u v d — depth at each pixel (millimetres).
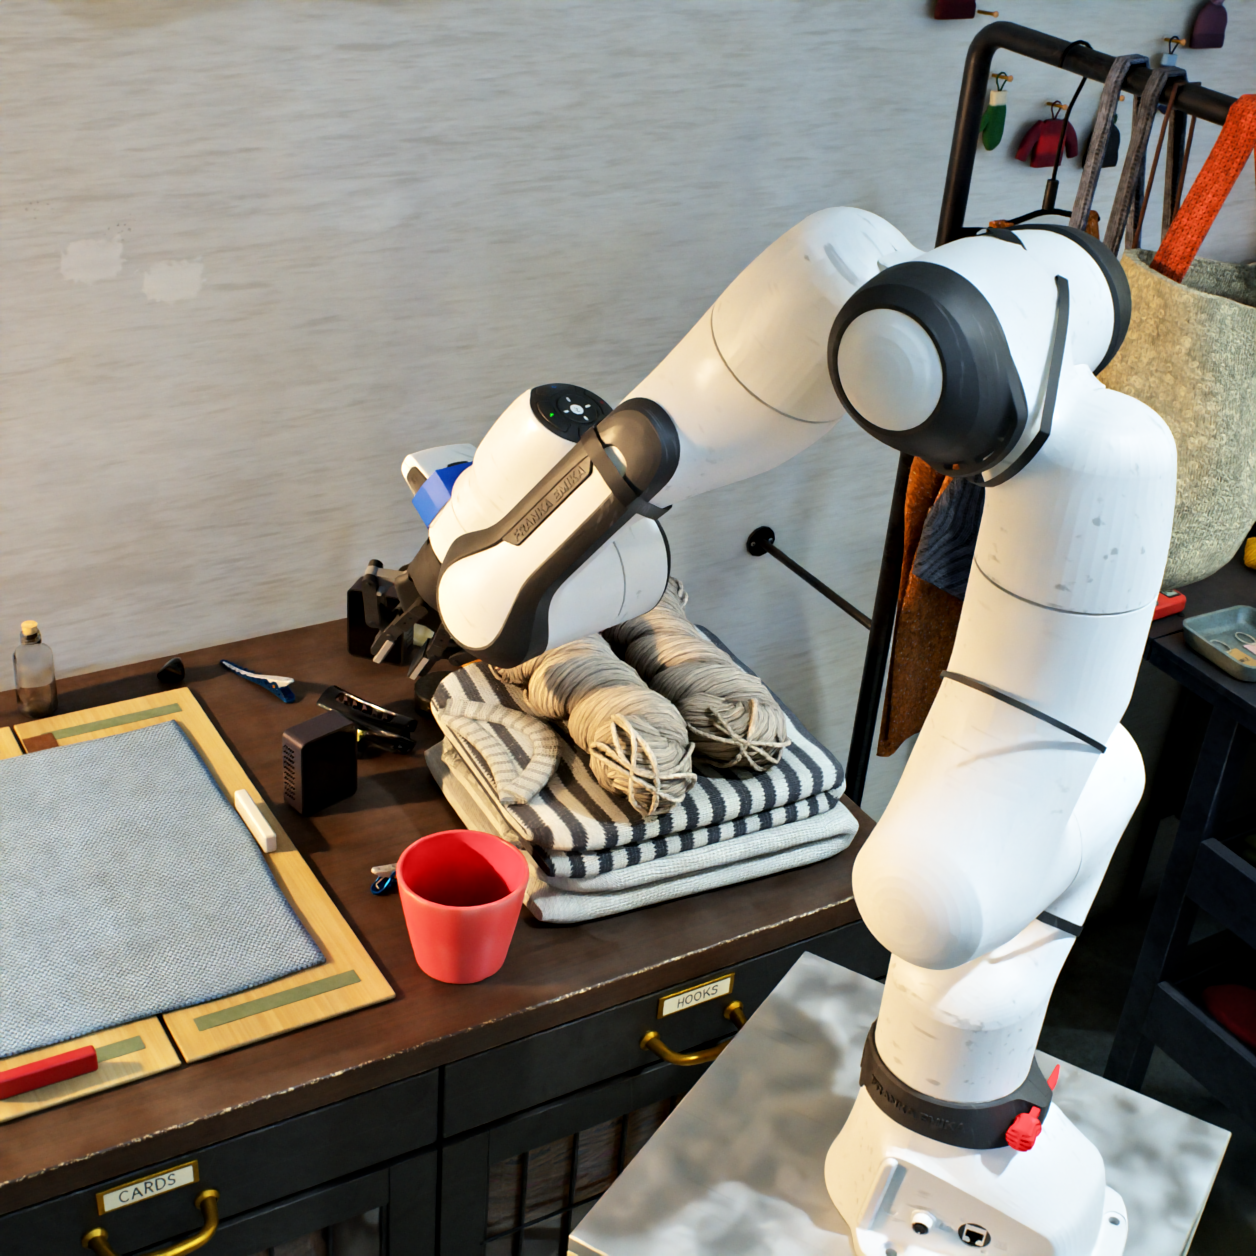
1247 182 2510
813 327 1049
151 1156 1320
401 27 1741
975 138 1838
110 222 1682
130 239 1700
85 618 1873
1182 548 1656
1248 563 2338
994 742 1043
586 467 1145
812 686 2537
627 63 1894
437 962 1467
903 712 2006
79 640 1882
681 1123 1344
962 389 937
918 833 1050
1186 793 3116
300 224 1786
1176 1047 2260
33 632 1729
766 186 2070
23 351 1698
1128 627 1011
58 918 1498
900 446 978
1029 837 1047
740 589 2367
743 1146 1329
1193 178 2447
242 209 1746
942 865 1038
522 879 1461
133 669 1859
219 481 1879
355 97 1751
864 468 2380
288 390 1871
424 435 1988
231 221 1746
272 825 1641
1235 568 2344
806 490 2343
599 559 1258
